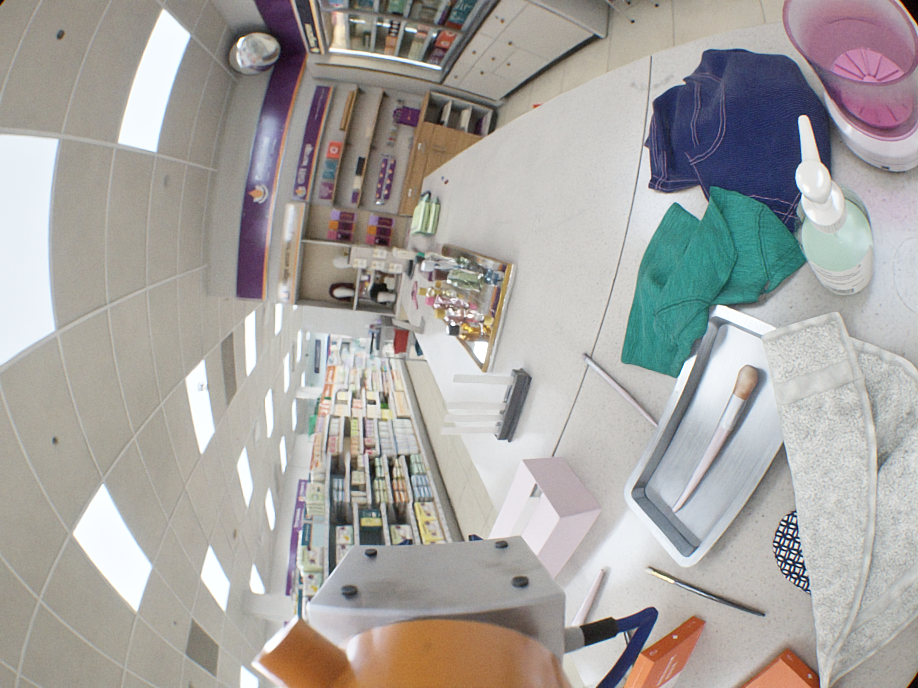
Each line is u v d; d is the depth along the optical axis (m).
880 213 0.073
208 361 3.672
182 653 1.608
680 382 0.275
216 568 3.264
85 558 0.900
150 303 2.140
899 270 0.065
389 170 3.390
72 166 0.777
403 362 7.179
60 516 0.790
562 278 0.527
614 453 0.376
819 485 0.114
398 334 3.959
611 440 0.385
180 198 2.290
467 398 0.900
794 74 0.097
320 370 15.449
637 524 0.314
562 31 1.458
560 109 0.529
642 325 0.350
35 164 0.461
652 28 1.007
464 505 3.180
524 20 1.442
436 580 0.100
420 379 5.634
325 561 2.496
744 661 0.115
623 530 0.332
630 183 0.371
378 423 4.943
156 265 2.143
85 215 1.054
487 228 0.869
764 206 0.188
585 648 0.320
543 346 0.568
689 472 0.262
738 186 0.211
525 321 0.637
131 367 1.899
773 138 0.150
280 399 8.853
